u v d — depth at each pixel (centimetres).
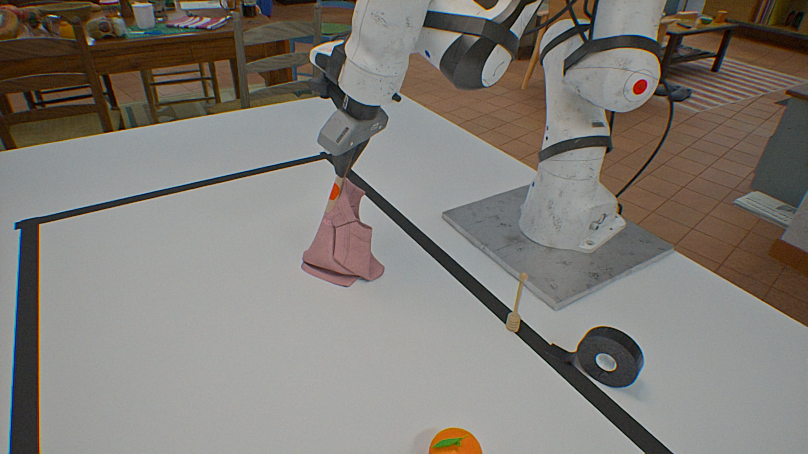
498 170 125.1
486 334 78.3
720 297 87.1
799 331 80.6
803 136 249.2
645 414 66.7
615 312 83.2
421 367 72.4
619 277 90.2
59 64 208.4
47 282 85.2
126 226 100.0
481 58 61.8
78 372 69.7
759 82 447.8
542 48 88.9
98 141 132.7
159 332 76.5
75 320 78.0
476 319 81.0
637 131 341.8
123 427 62.8
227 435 62.4
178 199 109.2
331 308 82.1
